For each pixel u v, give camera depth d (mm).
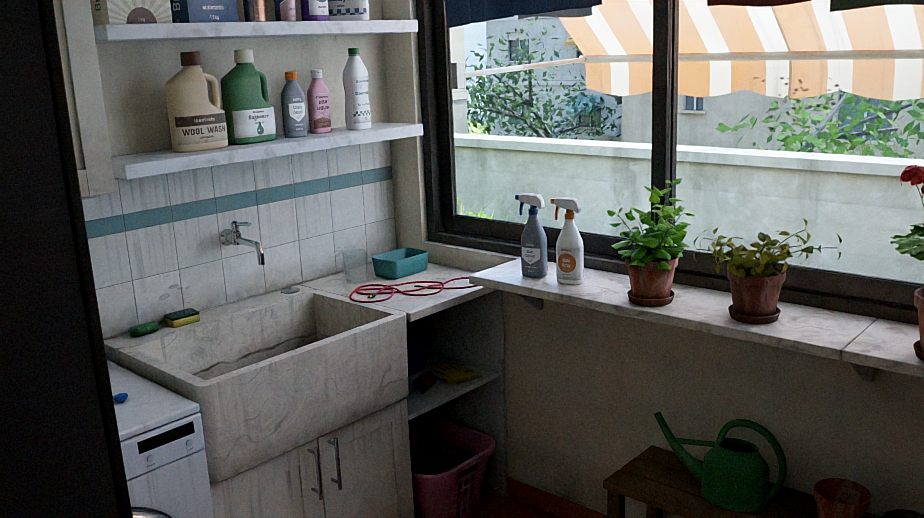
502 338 3035
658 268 2278
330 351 2391
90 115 2054
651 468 2521
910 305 2124
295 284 2989
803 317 2191
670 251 2302
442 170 3194
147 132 2492
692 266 2515
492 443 3050
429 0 3025
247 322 2693
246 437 2216
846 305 2212
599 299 2421
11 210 727
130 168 2213
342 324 2804
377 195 3215
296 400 2325
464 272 3060
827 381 2261
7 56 707
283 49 2812
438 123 3149
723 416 2503
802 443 2348
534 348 2958
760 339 2091
